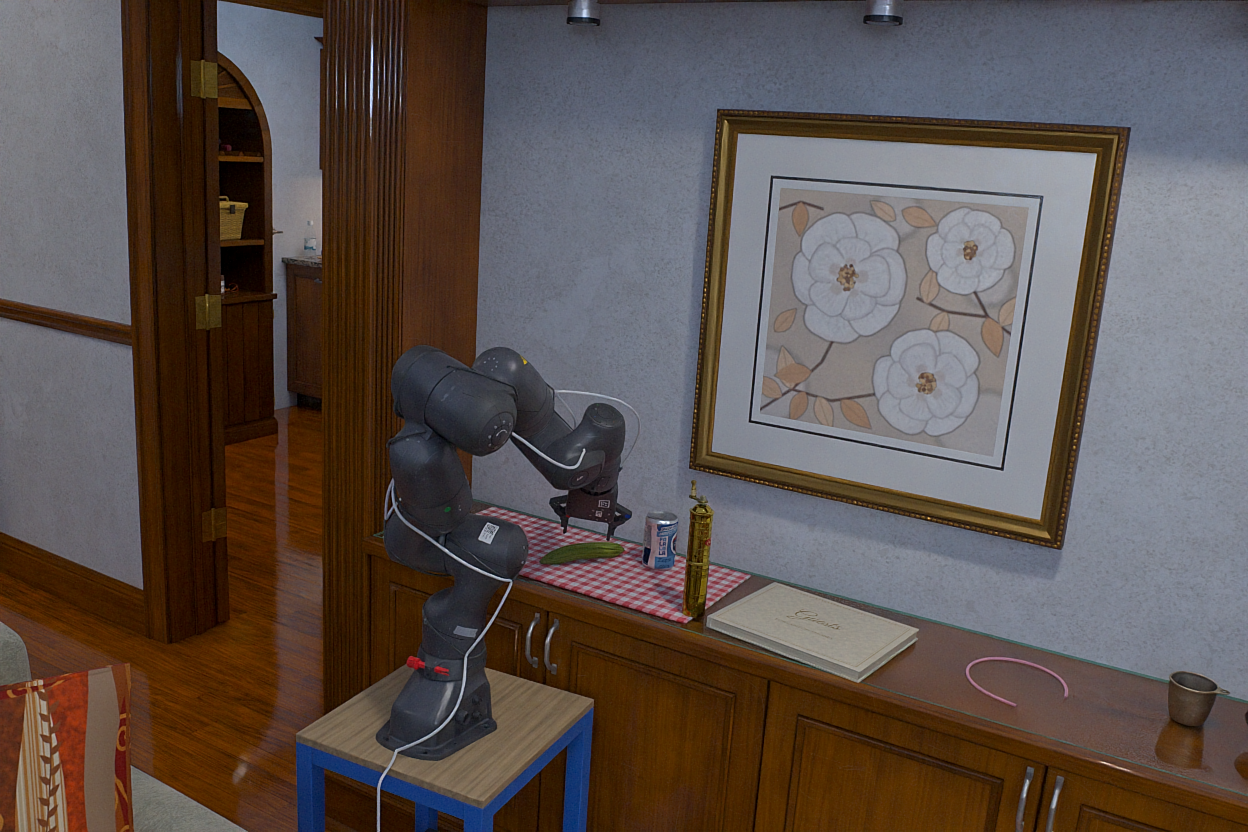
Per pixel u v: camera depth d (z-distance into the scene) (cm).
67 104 328.2
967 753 177.1
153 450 332.5
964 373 200.3
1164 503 188.2
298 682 328.1
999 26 188.8
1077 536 196.8
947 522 205.1
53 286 347.7
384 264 230.2
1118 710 181.5
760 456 224.6
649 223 231.5
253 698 316.8
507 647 224.8
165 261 320.7
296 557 425.7
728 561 235.6
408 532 181.0
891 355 206.9
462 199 247.3
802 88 209.2
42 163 339.9
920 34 196.0
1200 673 189.7
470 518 186.1
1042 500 196.6
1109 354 188.8
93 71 319.1
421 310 241.9
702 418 228.5
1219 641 187.2
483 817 172.7
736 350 223.3
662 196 228.8
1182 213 179.1
